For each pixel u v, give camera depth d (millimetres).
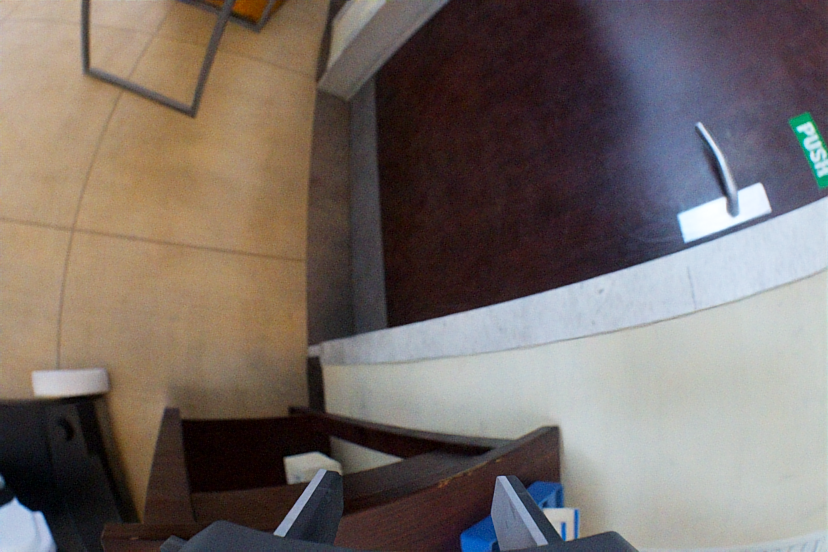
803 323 155
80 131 597
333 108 1257
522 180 629
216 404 730
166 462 255
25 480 234
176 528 114
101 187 638
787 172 245
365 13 986
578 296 359
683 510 208
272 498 235
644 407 280
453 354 501
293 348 920
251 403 793
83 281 568
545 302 393
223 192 894
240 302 855
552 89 581
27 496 220
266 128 1039
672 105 392
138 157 727
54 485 284
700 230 359
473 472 242
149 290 692
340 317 1047
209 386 733
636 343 302
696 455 219
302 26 1265
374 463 637
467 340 483
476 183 724
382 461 616
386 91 1088
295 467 581
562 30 557
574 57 539
